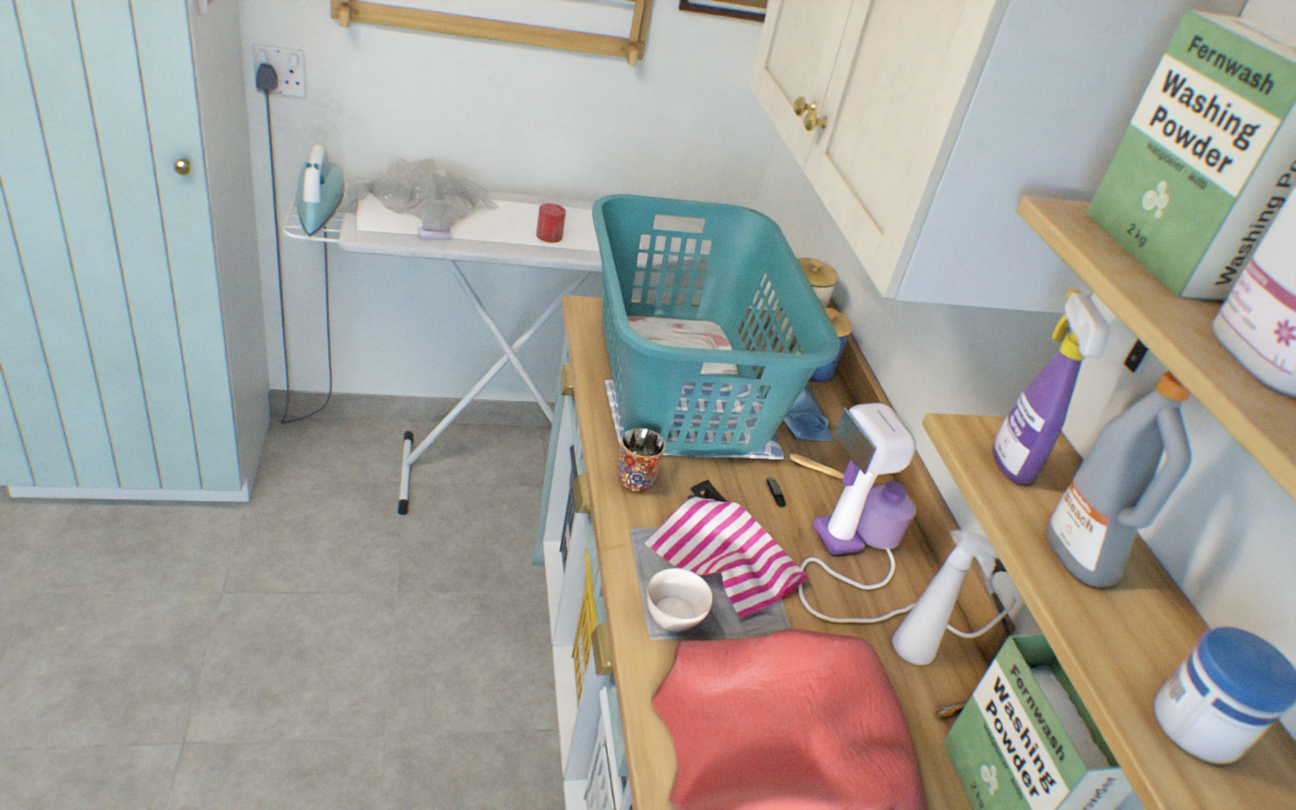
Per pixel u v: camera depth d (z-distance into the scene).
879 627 1.515
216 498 2.652
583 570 2.180
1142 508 1.056
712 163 2.688
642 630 1.424
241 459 2.532
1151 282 1.019
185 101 1.919
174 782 2.019
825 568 1.593
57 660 2.190
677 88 2.537
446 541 2.695
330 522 2.673
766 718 1.317
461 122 2.502
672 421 1.823
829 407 1.979
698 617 1.398
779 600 1.521
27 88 1.857
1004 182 1.200
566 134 2.568
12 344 2.192
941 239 1.239
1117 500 1.084
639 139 2.609
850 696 1.333
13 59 1.821
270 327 2.792
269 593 2.445
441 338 2.909
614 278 1.698
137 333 2.224
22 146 1.923
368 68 2.380
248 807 2.004
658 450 1.663
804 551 1.623
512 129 2.536
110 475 2.466
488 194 2.512
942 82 1.156
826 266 2.113
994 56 1.093
